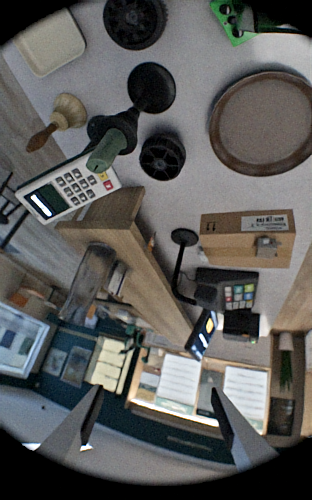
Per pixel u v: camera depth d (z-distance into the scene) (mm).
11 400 3790
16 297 4711
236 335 1110
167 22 291
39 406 4227
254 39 282
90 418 79
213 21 276
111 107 433
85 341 5567
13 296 4612
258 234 525
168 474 2572
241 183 510
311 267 2210
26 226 3096
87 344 5500
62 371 5208
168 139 411
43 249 3653
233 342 4261
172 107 406
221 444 3506
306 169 434
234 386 4032
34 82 416
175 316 979
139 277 705
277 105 348
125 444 3615
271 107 354
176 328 1172
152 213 683
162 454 3529
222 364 4314
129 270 678
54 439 63
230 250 607
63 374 5149
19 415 3156
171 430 3881
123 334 5059
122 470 2384
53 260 3967
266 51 291
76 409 82
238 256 620
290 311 3257
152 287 750
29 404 4069
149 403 4288
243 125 394
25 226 3105
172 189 580
